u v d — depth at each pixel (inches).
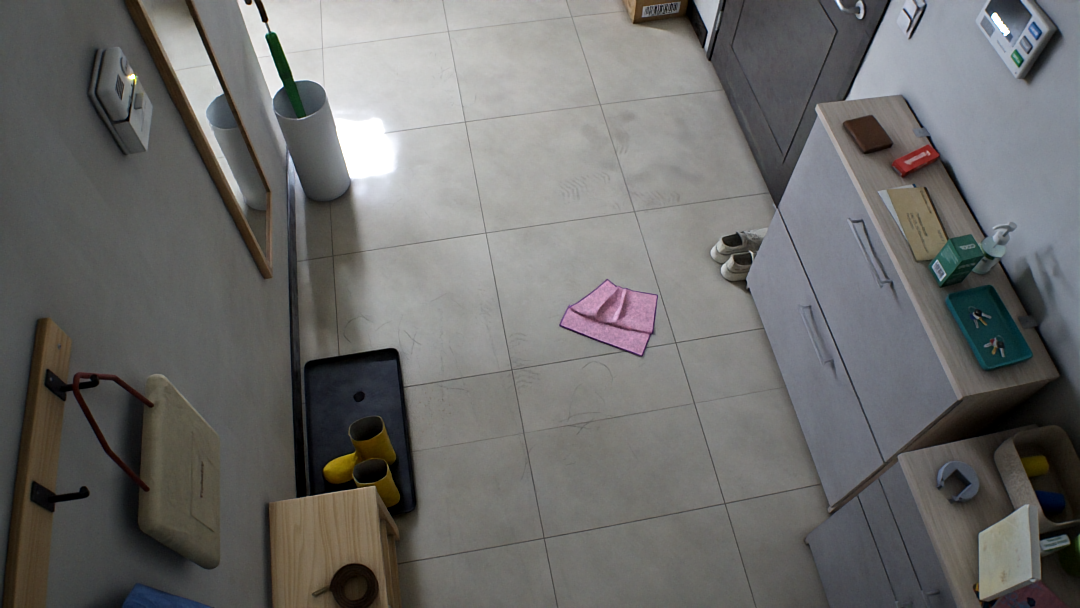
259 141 104.85
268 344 93.56
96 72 52.23
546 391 107.01
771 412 105.57
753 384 107.72
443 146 129.62
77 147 48.73
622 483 100.42
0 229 38.29
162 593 45.67
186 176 71.07
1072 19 59.01
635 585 93.81
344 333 111.39
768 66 117.32
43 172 43.73
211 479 57.64
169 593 47.62
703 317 113.16
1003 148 70.04
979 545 64.37
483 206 123.21
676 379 108.06
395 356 109.34
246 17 146.80
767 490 99.97
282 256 109.47
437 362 109.15
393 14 146.95
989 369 66.05
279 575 76.65
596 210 122.96
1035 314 69.20
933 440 77.13
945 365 67.30
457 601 92.70
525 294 114.95
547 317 112.98
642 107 134.57
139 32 62.88
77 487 42.38
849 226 81.47
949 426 73.75
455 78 137.93
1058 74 61.67
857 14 90.06
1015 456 64.90
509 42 142.88
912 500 68.74
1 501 34.77
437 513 98.23
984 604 61.92
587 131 131.54
